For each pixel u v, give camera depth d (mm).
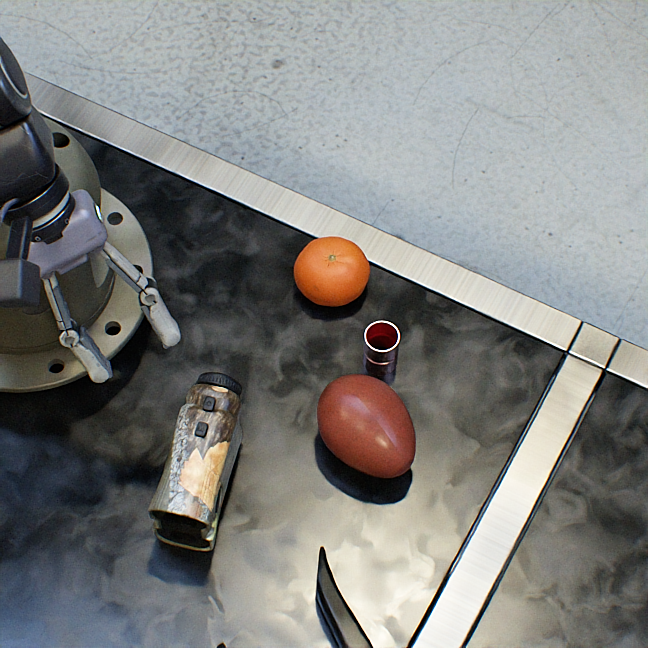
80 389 1188
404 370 1197
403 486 1153
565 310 2172
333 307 1223
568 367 1199
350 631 1075
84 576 1119
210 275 1235
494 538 1134
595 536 1135
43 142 957
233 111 2326
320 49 2382
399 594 1114
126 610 1107
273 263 1241
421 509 1144
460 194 2260
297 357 1202
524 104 2336
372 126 2315
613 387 1192
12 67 934
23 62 2368
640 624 1104
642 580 1119
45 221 981
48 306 1110
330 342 1208
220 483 1102
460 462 1162
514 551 1150
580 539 1134
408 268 1240
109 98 2337
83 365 1055
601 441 1171
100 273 1152
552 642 1098
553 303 2177
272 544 1131
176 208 1264
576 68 2369
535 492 1151
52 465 1159
